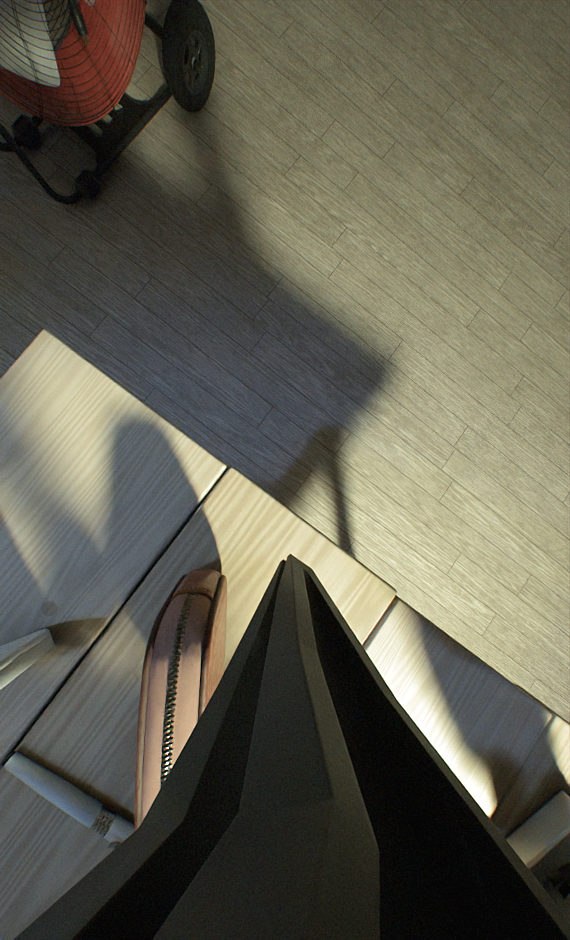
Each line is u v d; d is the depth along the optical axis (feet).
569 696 3.331
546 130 3.517
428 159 3.359
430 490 3.245
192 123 3.112
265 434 3.090
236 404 3.070
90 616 0.605
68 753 0.595
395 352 3.253
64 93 2.628
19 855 0.581
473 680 0.679
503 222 3.427
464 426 3.306
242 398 3.078
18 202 2.923
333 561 0.658
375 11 3.350
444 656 0.674
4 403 0.601
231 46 3.177
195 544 0.630
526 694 0.695
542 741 0.693
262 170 3.170
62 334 2.926
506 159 3.454
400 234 3.300
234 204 3.130
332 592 0.655
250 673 0.186
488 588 3.277
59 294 2.935
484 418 3.332
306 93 3.243
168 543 0.632
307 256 3.190
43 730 0.591
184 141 3.099
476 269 3.376
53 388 0.611
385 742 0.165
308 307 3.174
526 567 3.327
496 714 0.682
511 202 3.444
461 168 3.395
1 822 0.579
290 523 0.651
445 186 3.370
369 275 3.251
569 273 3.490
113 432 0.620
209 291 3.078
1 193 2.910
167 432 0.630
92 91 2.674
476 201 3.401
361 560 3.148
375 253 3.265
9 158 2.927
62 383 0.613
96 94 2.533
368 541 3.162
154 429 0.628
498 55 3.484
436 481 3.255
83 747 0.598
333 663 0.199
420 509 3.228
